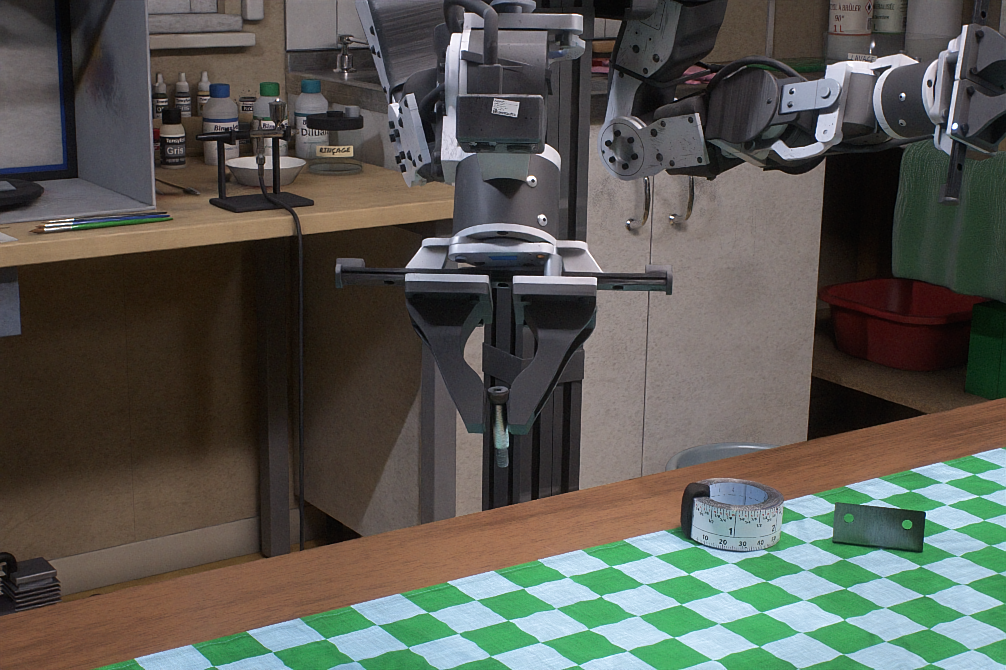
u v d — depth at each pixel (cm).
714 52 343.0
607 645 96.5
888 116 127.1
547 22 89.1
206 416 293.8
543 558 109.5
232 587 104.0
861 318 325.9
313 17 287.4
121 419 284.5
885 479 125.6
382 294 270.1
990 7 344.9
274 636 97.0
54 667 92.8
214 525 299.1
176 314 286.1
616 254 270.3
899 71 126.9
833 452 131.9
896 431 137.5
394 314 267.7
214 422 295.0
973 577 107.3
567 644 96.6
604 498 120.8
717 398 290.8
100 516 286.3
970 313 318.1
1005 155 266.9
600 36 323.9
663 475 125.9
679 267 278.8
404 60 113.2
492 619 99.8
